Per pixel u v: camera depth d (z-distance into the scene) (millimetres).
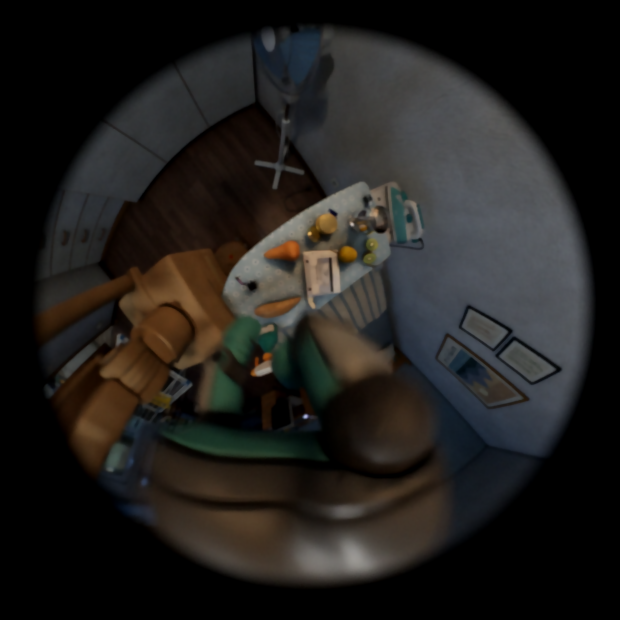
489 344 356
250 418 1882
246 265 398
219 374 57
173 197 599
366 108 186
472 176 141
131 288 167
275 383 2150
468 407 632
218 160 598
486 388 402
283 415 1468
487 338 364
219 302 393
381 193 412
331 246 454
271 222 1035
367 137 314
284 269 445
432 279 624
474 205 198
